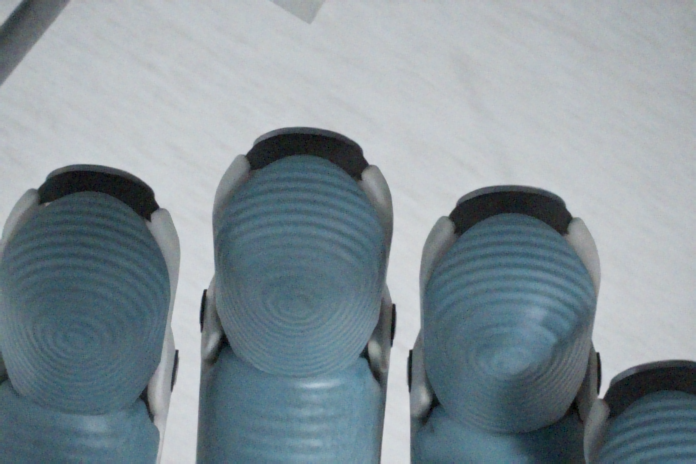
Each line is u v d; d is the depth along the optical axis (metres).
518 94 1.223
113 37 1.170
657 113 1.243
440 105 1.206
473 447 0.154
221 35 1.189
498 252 0.138
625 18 1.267
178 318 1.107
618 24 1.263
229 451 0.163
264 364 0.158
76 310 0.143
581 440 0.157
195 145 1.154
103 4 1.177
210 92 1.171
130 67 1.165
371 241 0.146
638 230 1.204
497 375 0.143
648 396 0.133
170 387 0.163
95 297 0.143
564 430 0.155
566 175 1.208
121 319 0.144
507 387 0.145
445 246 0.142
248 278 0.146
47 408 0.156
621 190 1.213
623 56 1.254
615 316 1.176
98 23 1.171
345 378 0.160
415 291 1.150
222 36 1.188
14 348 0.151
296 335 0.151
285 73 1.189
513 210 0.141
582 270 0.140
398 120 1.194
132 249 0.144
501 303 0.138
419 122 1.198
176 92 1.165
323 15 1.212
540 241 0.139
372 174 0.147
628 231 1.202
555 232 0.140
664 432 0.131
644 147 1.230
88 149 1.136
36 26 0.998
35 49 1.154
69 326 0.144
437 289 0.141
